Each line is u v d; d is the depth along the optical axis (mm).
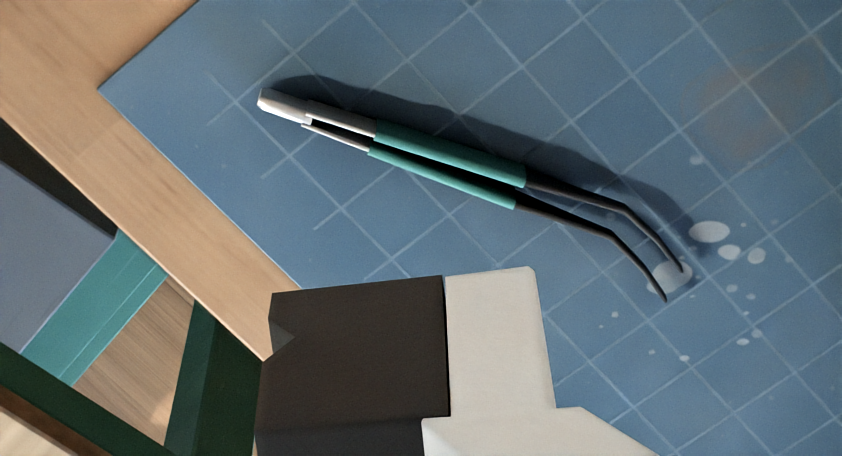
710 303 457
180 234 449
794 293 456
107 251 1138
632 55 422
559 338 463
